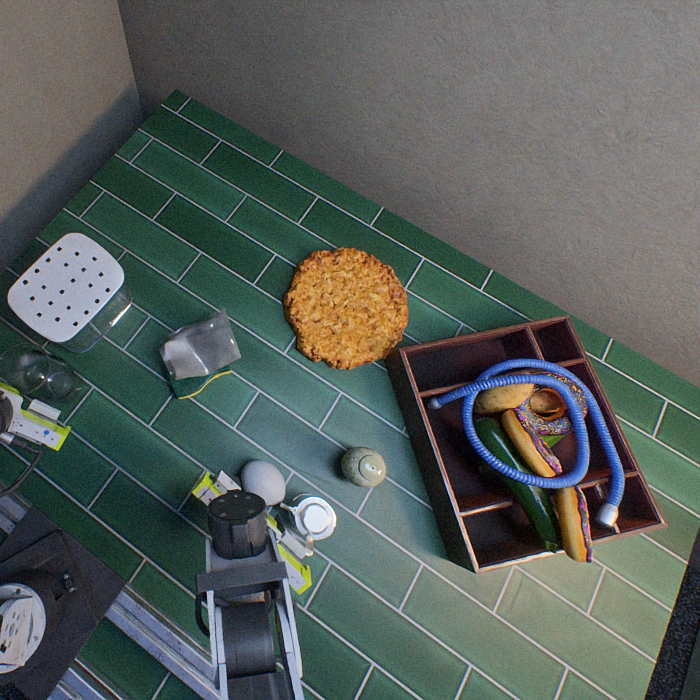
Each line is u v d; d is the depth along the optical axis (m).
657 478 0.632
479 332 0.631
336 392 0.664
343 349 0.660
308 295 0.690
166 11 0.736
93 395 0.657
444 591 0.583
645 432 0.652
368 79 0.623
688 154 0.474
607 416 0.601
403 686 0.550
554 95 0.502
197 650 0.530
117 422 0.645
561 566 0.595
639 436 0.650
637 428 0.654
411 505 0.616
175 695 0.544
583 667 0.559
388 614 0.574
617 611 0.579
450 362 0.676
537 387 0.594
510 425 0.542
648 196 0.534
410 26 0.530
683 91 0.432
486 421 0.570
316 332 0.669
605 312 0.726
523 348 0.646
